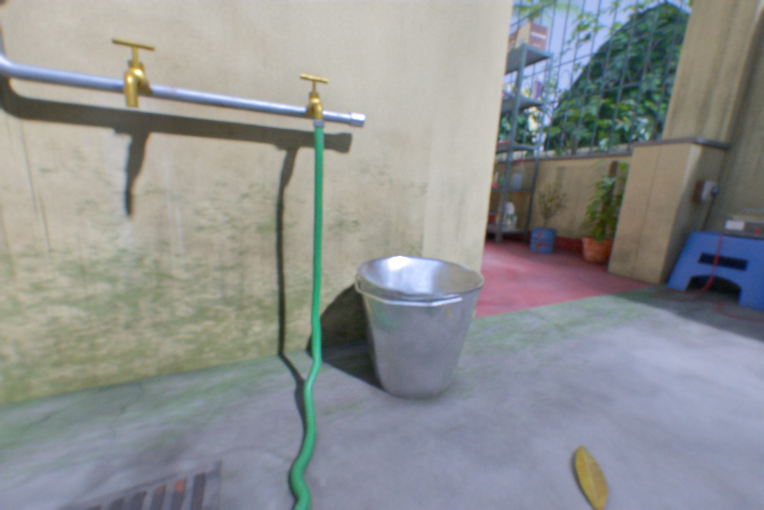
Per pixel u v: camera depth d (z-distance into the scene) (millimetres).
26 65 484
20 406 588
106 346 645
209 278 702
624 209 1757
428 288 837
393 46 772
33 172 546
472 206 986
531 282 1565
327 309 843
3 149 525
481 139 947
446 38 829
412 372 630
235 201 692
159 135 610
